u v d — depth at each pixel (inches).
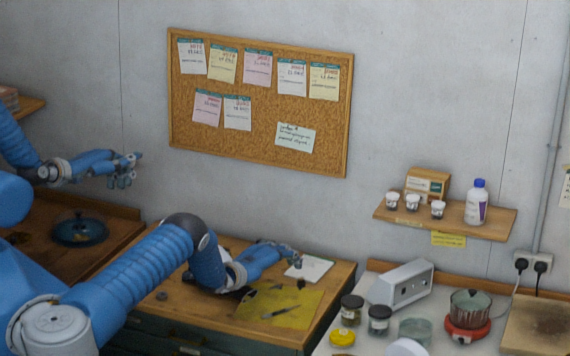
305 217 110.01
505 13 95.12
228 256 99.96
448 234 105.42
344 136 104.08
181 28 105.89
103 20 108.45
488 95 98.59
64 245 108.14
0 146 83.31
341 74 101.82
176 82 107.95
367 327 97.21
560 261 102.95
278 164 107.69
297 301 99.96
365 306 101.31
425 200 101.30
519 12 94.69
